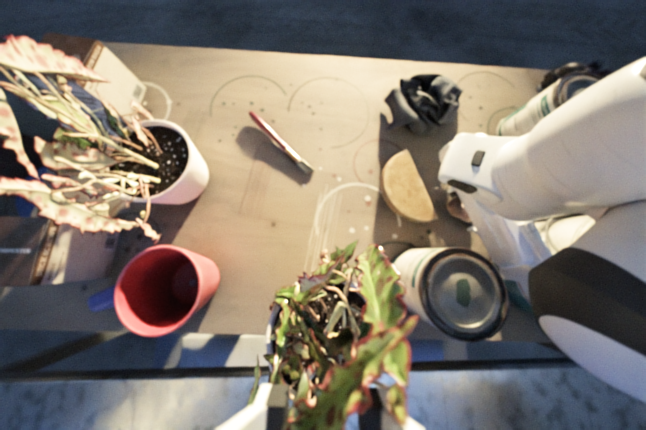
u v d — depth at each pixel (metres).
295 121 0.458
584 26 1.558
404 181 0.405
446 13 1.535
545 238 0.323
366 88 0.485
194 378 0.368
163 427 0.350
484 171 0.251
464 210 0.390
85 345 0.538
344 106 0.472
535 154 0.187
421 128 0.436
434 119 0.469
